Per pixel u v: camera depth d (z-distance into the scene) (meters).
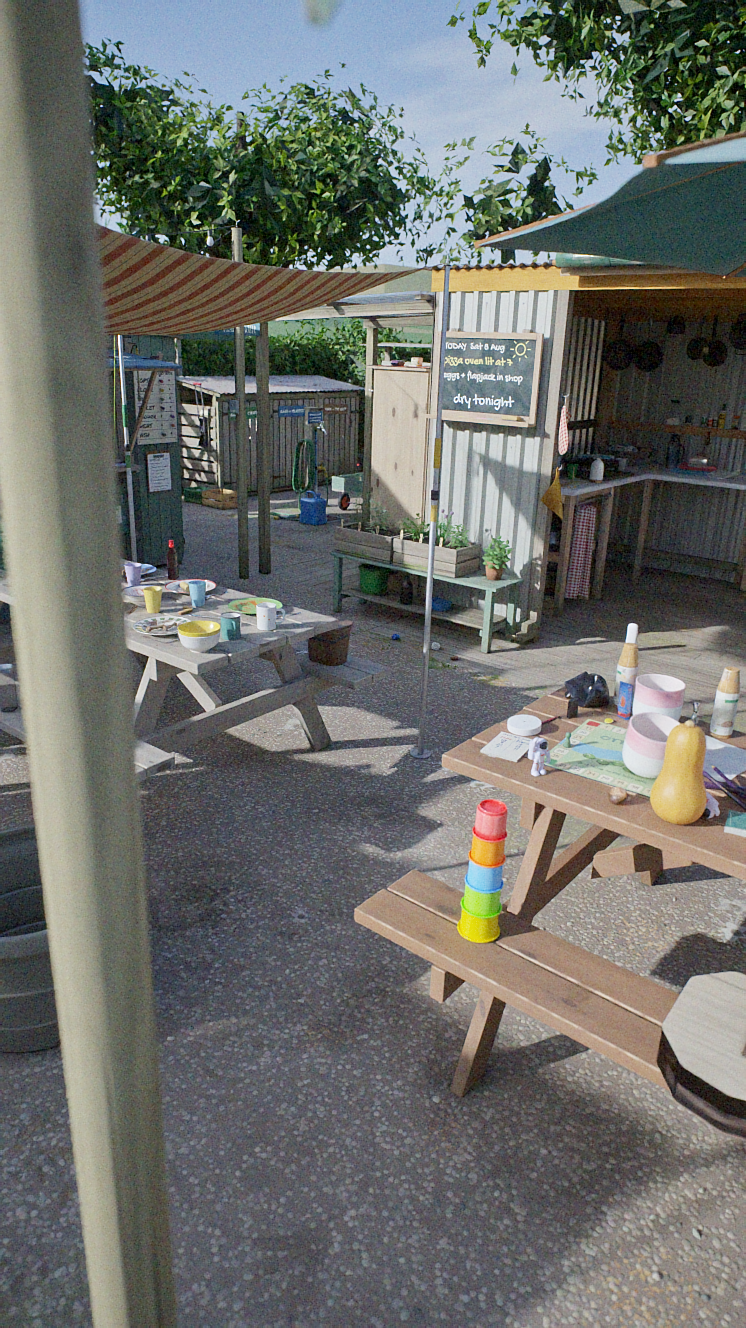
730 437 6.825
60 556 0.559
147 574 3.990
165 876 3.020
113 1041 0.697
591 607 6.379
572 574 6.066
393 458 5.933
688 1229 1.859
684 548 7.344
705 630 5.931
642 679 2.583
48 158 0.486
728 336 6.694
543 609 6.173
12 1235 1.801
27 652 0.586
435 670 5.032
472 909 2.036
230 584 6.671
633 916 2.888
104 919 0.657
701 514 7.164
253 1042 2.317
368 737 4.143
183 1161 1.975
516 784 2.187
